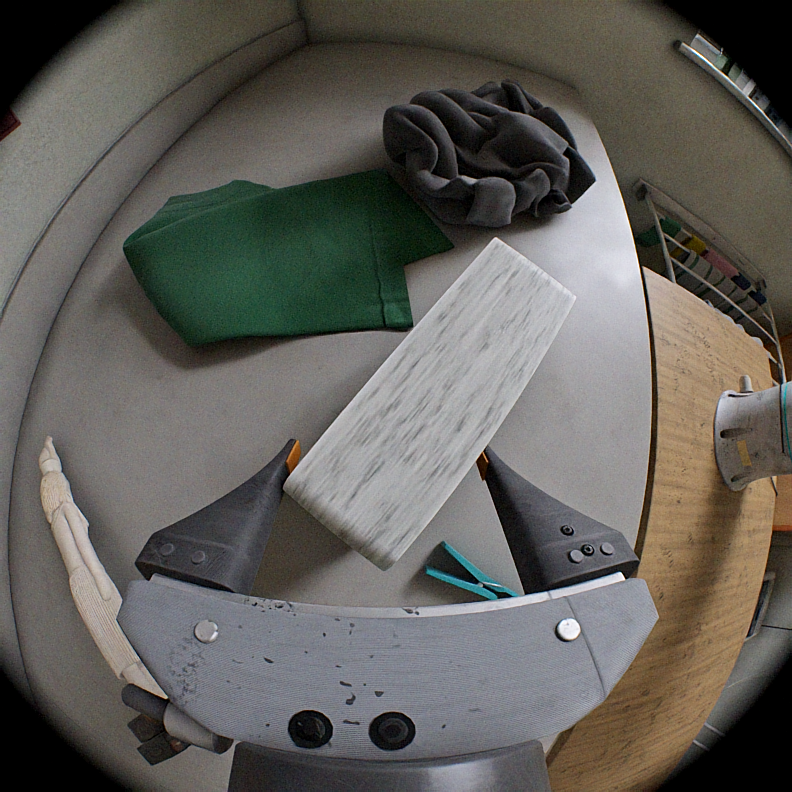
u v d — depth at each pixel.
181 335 0.195
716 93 0.185
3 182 0.086
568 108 0.334
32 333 0.185
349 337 0.212
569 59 0.320
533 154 0.199
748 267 0.510
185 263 0.197
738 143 0.245
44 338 0.204
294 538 0.180
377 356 0.210
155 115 0.224
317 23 0.348
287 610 0.062
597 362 0.214
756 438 0.215
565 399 0.206
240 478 0.187
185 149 0.278
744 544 0.243
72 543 0.132
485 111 0.220
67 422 0.189
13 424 0.172
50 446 0.167
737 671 0.409
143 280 0.195
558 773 0.165
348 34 0.379
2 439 0.156
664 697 0.187
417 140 0.193
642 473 0.193
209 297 0.194
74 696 0.108
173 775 0.097
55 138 0.119
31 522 0.160
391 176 0.255
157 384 0.201
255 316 0.198
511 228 0.243
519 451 0.196
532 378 0.209
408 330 0.215
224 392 0.201
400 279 0.218
